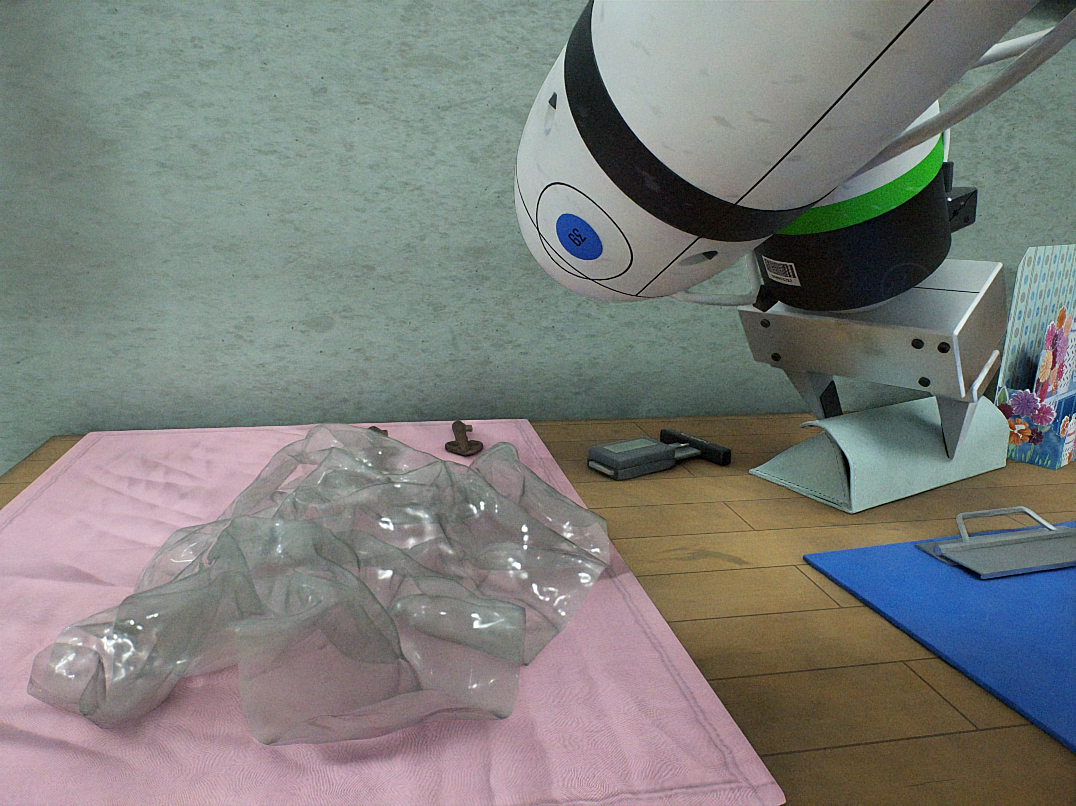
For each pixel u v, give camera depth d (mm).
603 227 284
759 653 316
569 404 651
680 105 227
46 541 397
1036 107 664
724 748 260
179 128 546
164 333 578
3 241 543
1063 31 220
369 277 596
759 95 213
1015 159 673
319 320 597
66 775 241
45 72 523
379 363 613
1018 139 668
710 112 223
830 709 283
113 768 244
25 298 555
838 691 293
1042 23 647
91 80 529
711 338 661
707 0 205
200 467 505
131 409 587
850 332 453
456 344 621
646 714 276
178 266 568
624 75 237
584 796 237
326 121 563
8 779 239
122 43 527
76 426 582
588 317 636
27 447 580
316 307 594
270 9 539
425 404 628
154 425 593
